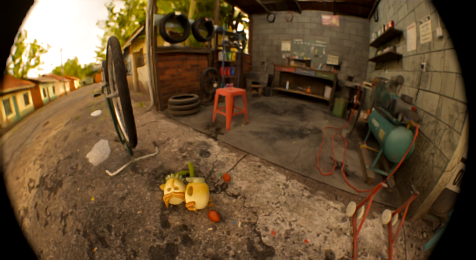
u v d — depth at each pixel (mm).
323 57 2846
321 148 1298
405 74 712
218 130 1636
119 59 379
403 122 557
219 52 2761
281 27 3196
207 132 1587
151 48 1802
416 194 242
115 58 371
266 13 3247
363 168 904
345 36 2271
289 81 3696
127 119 456
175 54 2191
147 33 1660
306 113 2343
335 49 2579
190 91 2743
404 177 564
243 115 2121
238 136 1519
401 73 798
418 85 495
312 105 2917
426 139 378
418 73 472
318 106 2880
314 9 2414
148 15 1524
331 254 399
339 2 1655
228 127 1626
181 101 1952
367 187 739
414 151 512
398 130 549
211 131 1609
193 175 925
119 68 382
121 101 417
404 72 729
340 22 2187
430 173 263
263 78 3675
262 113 2233
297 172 997
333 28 2374
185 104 1991
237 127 1727
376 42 1303
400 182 599
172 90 2404
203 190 664
